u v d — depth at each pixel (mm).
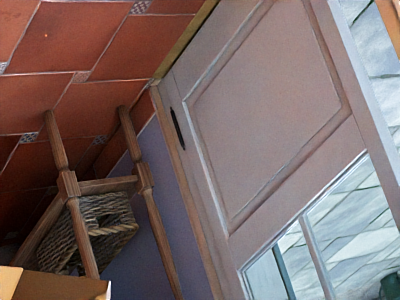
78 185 2967
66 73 2901
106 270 3490
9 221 3638
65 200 2945
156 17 2845
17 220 3661
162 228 3079
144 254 3277
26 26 2610
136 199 3297
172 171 3111
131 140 3170
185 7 2866
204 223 3038
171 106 3145
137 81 3129
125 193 3149
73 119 3166
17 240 3824
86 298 95
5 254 3798
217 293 2979
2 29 2572
